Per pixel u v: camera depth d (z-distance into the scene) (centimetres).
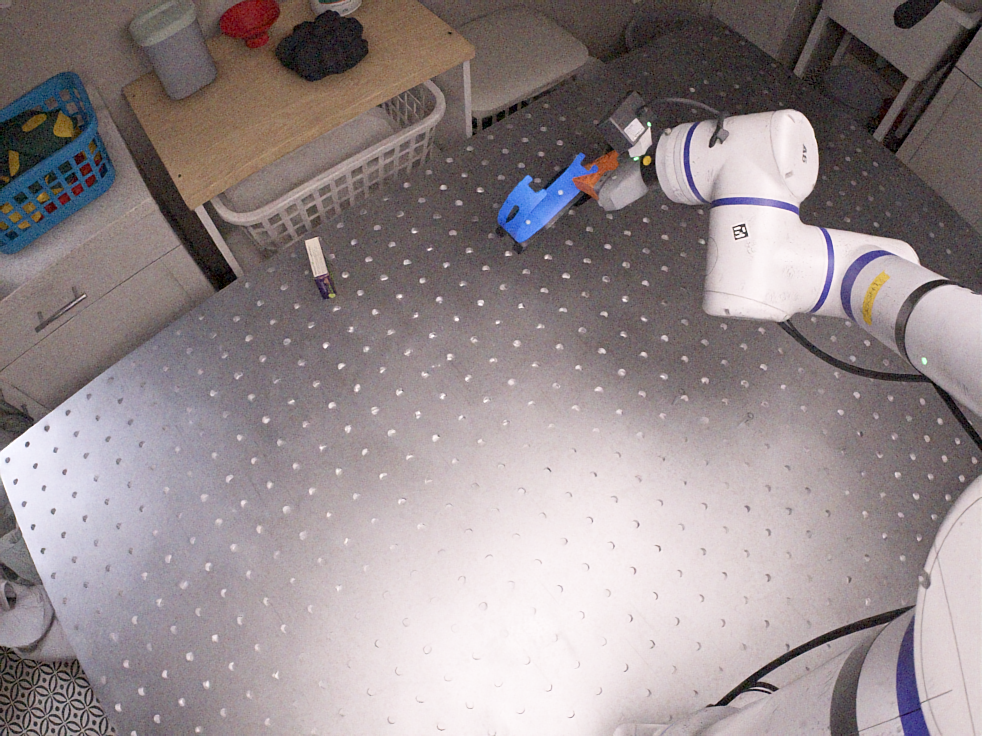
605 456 99.6
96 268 120.1
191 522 94.6
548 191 88.5
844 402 103.3
